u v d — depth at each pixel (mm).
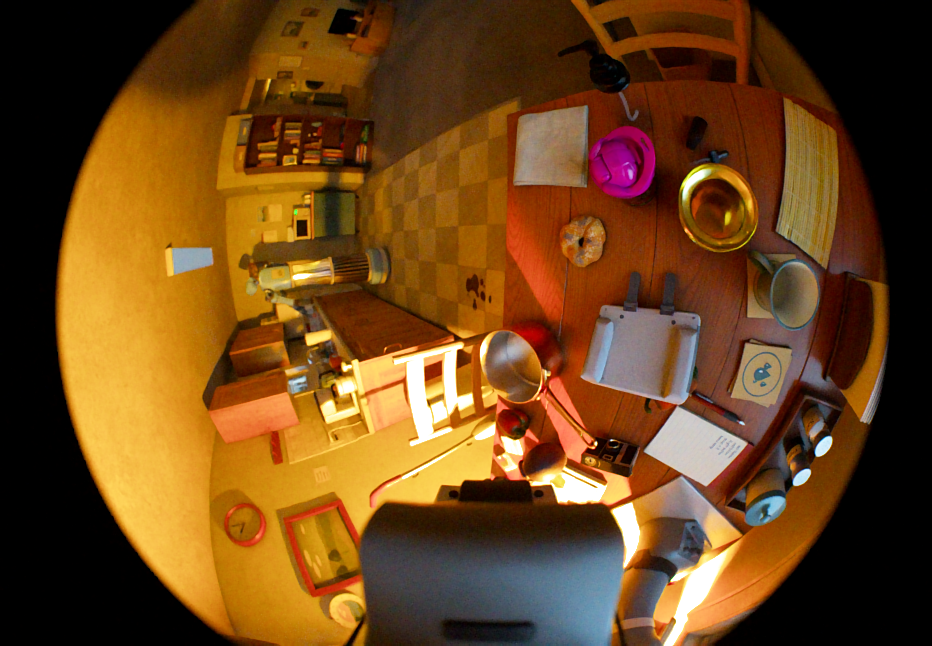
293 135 2050
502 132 1287
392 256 2724
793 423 115
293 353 2572
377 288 3282
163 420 469
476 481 110
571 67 826
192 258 1149
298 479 1001
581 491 456
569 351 465
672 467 297
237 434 1095
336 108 3744
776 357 160
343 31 1727
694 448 267
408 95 1980
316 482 1022
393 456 1346
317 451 1255
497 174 1398
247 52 985
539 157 421
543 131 395
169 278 812
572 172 379
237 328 2613
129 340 331
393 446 1433
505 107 1215
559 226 432
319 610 294
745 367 205
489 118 1328
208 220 1575
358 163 2776
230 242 2411
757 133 117
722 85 123
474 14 1074
